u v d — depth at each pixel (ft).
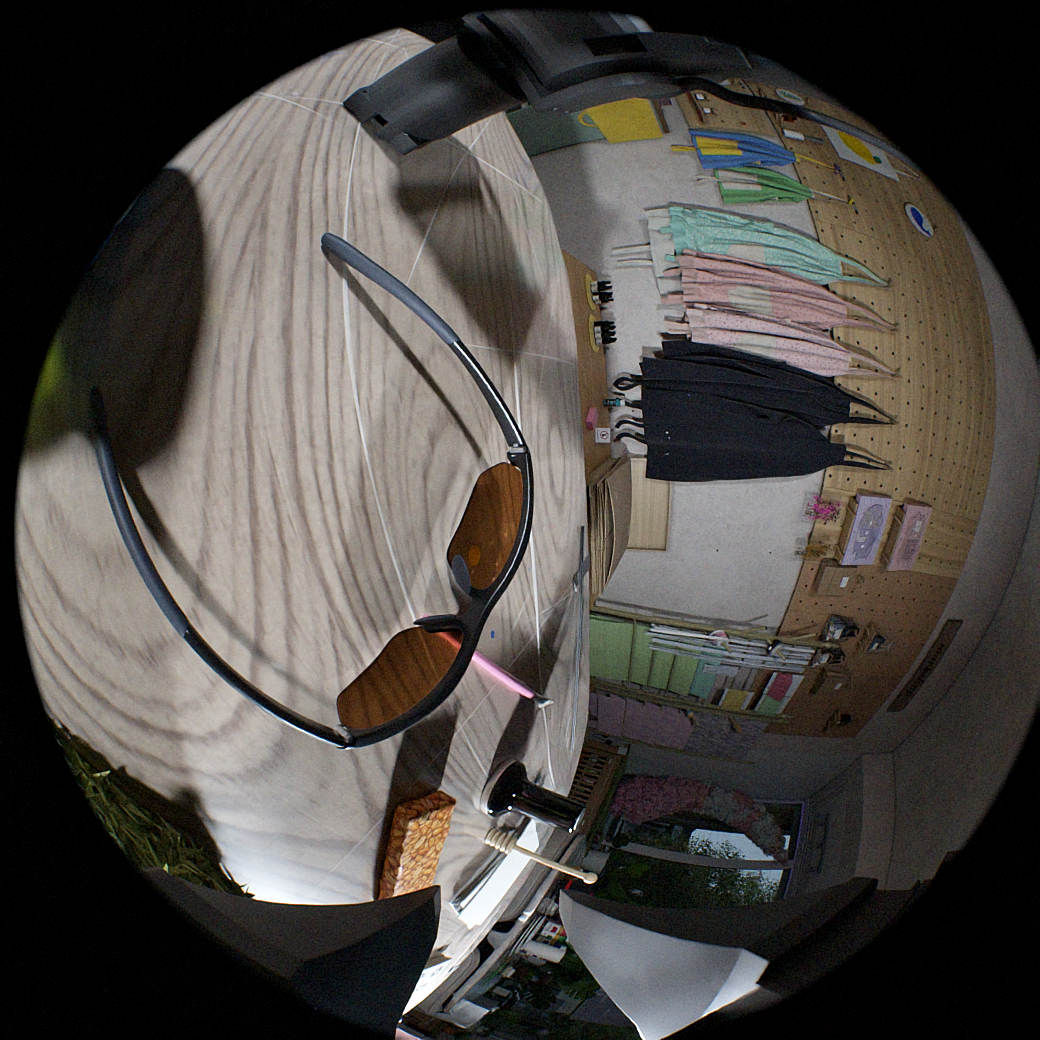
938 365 1.672
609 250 3.640
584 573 1.114
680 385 4.032
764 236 2.296
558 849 2.377
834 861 2.932
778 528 4.446
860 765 4.745
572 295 3.292
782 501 4.242
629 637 6.390
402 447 0.402
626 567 6.158
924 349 1.752
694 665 5.890
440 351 0.427
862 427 2.992
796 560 4.479
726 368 3.443
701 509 4.979
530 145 2.622
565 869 0.611
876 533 3.312
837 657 4.534
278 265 0.180
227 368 0.179
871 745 4.712
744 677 5.973
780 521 4.384
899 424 2.429
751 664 5.228
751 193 2.062
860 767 4.691
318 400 0.281
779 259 2.427
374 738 0.254
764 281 2.603
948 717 2.389
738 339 3.263
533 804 0.662
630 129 1.936
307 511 0.294
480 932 0.731
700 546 5.265
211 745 0.167
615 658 6.799
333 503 0.323
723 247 2.719
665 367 3.808
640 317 4.020
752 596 5.159
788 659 4.795
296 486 0.278
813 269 2.219
